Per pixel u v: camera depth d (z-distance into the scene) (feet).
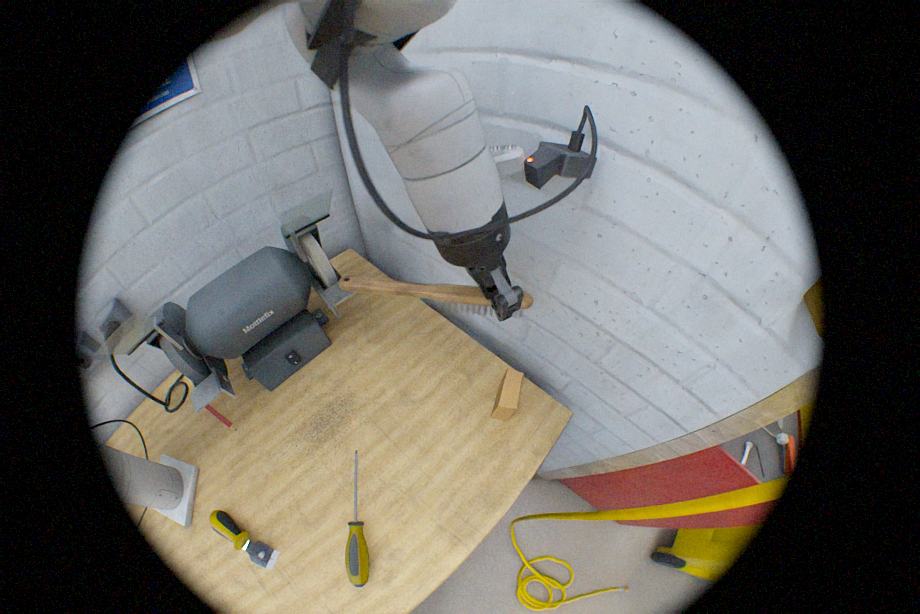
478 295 1.044
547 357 1.554
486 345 2.012
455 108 0.375
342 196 1.987
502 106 0.774
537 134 0.771
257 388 1.440
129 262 0.873
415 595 0.820
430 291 1.041
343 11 0.171
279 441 1.250
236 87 0.854
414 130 0.393
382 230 2.031
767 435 0.982
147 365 1.224
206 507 0.919
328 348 1.658
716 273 0.596
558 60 0.532
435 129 0.394
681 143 0.467
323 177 1.744
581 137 0.564
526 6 0.435
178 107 0.664
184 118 0.736
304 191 1.696
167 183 0.876
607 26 0.361
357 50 0.298
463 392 1.501
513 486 1.172
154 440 1.074
